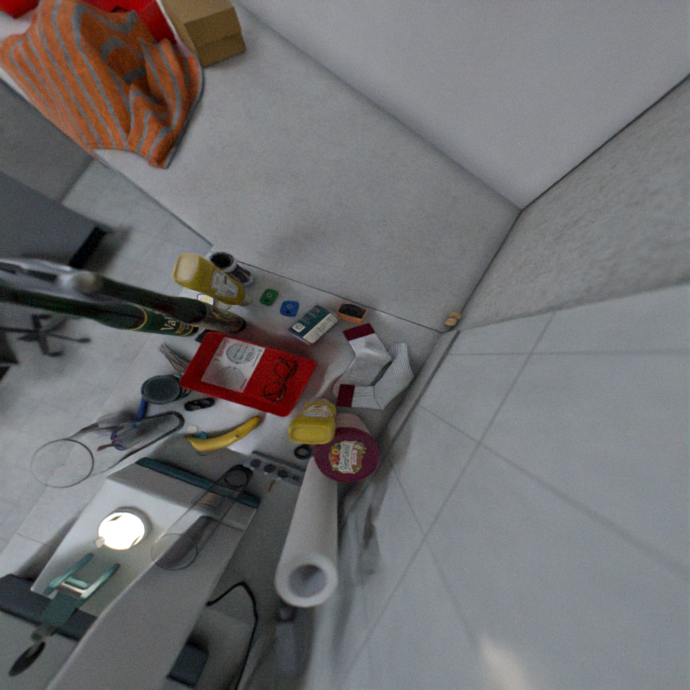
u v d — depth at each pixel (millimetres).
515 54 267
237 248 401
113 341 1294
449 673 115
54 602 261
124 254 1327
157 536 299
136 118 380
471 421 206
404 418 332
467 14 265
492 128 337
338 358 388
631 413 108
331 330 391
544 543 110
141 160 412
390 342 389
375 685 147
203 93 420
